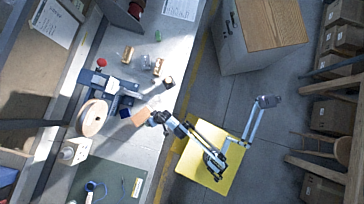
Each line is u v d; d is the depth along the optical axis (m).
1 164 0.590
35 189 0.996
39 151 0.946
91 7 1.044
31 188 0.969
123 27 1.157
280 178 1.984
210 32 2.161
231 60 1.695
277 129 2.056
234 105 2.060
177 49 1.164
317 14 2.292
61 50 0.931
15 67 0.715
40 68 0.835
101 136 1.061
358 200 1.112
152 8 1.191
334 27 1.945
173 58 1.154
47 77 0.892
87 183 1.019
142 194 1.034
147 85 1.120
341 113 1.816
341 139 1.449
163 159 1.929
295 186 1.984
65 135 1.049
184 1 1.212
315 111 2.061
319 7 2.307
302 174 2.006
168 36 1.172
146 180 1.045
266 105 0.662
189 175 1.115
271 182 1.972
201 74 2.084
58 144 1.035
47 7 0.776
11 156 0.596
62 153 0.842
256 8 1.369
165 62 1.147
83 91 1.089
